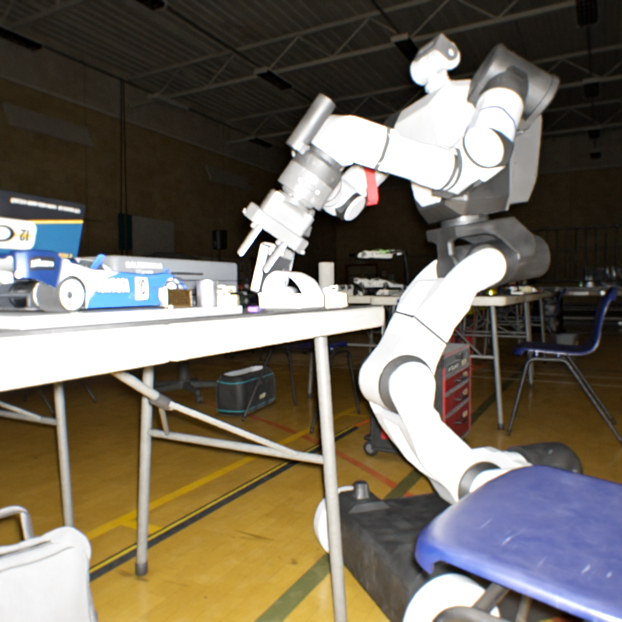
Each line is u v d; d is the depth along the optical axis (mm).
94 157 15406
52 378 522
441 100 1220
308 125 881
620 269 23021
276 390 4258
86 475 2319
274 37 14363
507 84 1069
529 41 14594
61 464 1575
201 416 1163
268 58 15659
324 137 877
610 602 565
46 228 1472
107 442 2824
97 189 15512
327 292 1254
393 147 892
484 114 1039
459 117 1206
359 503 1450
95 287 698
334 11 12947
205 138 19670
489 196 1279
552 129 22858
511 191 1297
